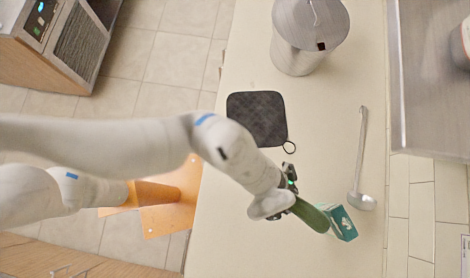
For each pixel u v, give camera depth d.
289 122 0.886
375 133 0.883
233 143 0.329
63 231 1.597
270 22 0.993
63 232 1.596
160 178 1.693
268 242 0.783
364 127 0.864
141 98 1.853
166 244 1.598
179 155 0.297
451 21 0.419
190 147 0.370
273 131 0.866
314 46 0.722
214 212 0.803
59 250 1.398
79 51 1.534
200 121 0.358
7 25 1.020
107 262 1.388
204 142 0.337
